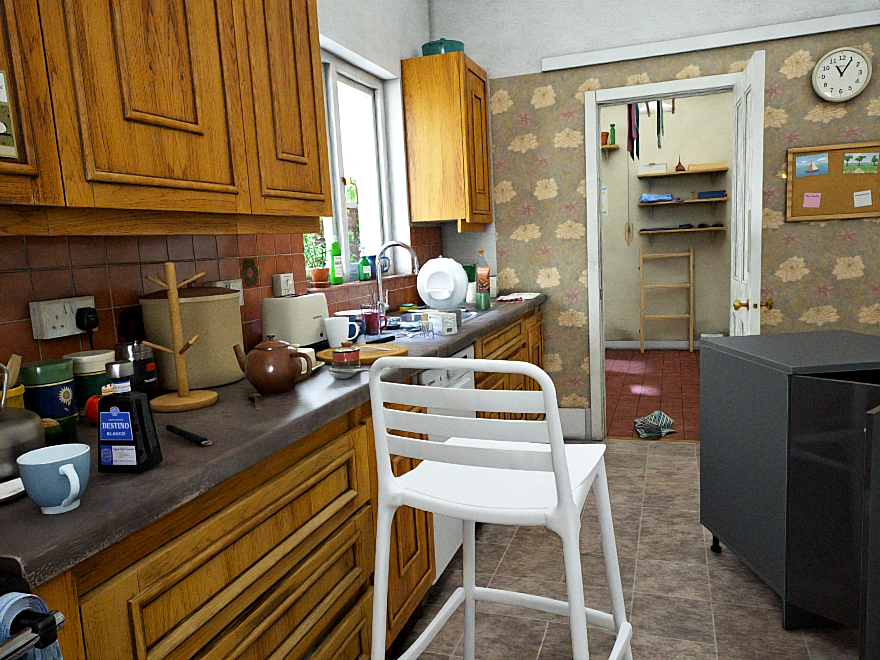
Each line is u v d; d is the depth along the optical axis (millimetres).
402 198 3711
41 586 852
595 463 1451
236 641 1226
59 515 925
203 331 1713
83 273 1668
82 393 1485
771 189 3609
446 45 3681
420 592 2111
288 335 2176
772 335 2537
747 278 3109
